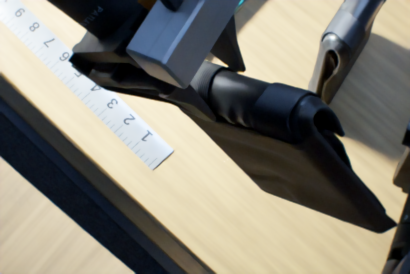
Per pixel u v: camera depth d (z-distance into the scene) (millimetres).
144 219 1541
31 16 1018
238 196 947
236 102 581
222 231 935
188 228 937
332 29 815
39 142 1609
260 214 940
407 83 982
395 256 515
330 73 888
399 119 969
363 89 981
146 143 966
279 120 560
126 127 973
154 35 434
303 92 558
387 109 973
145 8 493
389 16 1009
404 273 424
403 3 1014
